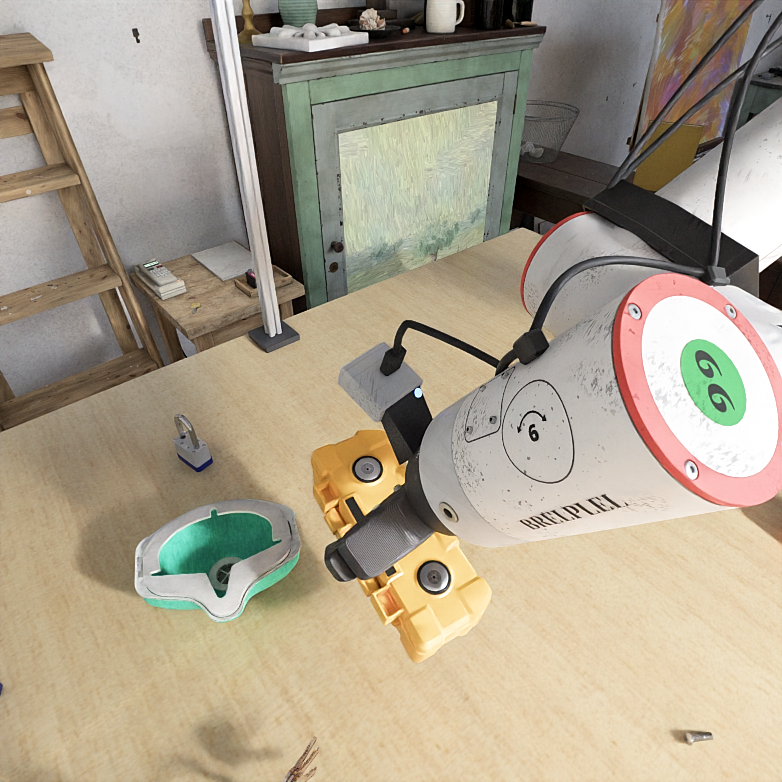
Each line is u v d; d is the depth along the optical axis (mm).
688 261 273
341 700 442
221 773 400
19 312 1224
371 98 1387
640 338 163
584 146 2794
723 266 263
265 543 541
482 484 225
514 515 220
